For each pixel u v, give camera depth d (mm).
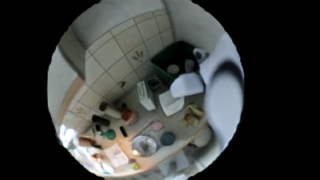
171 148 448
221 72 63
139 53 578
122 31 405
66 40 103
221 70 64
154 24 475
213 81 77
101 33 342
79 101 483
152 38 552
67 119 451
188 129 477
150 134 538
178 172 762
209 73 163
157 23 479
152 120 584
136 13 359
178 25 497
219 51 111
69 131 578
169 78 511
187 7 248
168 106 419
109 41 400
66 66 104
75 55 161
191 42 541
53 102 96
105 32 352
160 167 956
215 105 69
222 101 58
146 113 624
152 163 418
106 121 632
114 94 670
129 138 561
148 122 585
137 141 533
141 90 499
